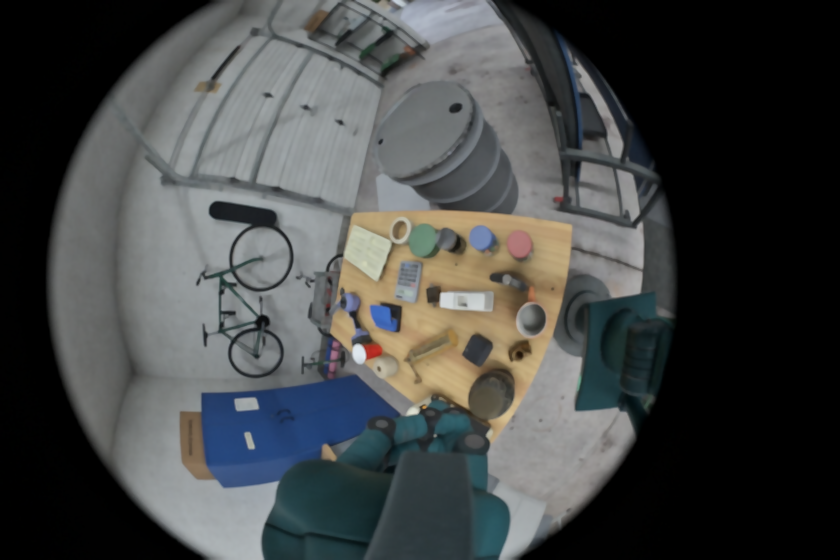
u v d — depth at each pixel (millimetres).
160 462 465
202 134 1228
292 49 1245
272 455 928
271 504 701
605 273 508
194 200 1437
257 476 829
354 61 1841
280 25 898
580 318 513
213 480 670
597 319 239
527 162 904
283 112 1638
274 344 2382
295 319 2499
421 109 701
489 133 594
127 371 954
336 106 1970
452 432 92
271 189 1881
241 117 1386
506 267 447
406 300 706
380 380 1974
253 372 2257
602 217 445
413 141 750
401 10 1701
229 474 686
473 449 71
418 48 1483
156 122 757
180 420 813
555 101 346
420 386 636
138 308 1186
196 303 1683
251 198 1827
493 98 980
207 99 1056
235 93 1199
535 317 365
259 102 1422
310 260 2446
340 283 1103
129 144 555
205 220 1576
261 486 843
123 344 999
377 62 2018
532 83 597
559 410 614
